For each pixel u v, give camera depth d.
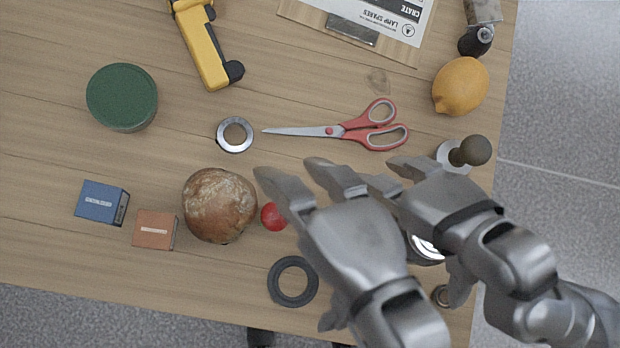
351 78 0.850
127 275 0.757
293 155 0.819
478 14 0.870
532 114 1.866
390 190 0.598
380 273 0.461
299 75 0.836
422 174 0.620
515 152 1.837
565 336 0.539
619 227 1.873
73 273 0.744
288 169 0.815
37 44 0.772
